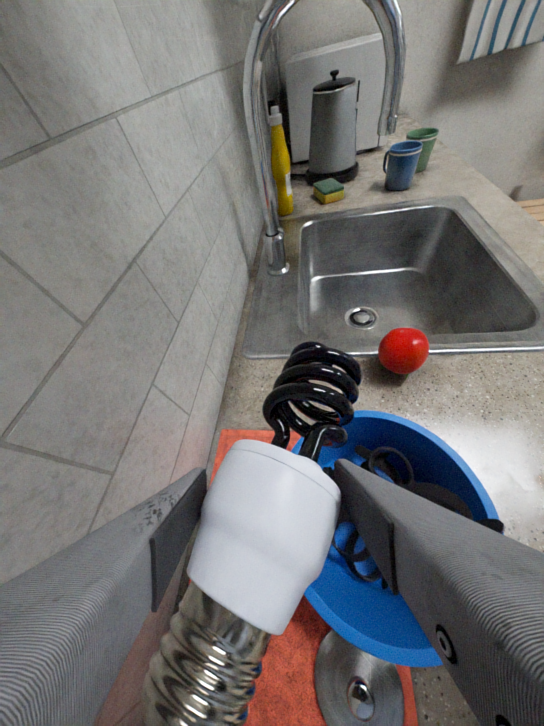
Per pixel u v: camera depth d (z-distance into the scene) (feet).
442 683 0.582
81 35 0.485
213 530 0.208
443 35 3.034
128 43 0.615
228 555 0.191
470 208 1.773
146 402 0.660
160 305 0.730
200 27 1.033
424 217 1.986
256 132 1.113
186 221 0.890
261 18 0.852
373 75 2.386
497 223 1.630
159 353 0.720
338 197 2.240
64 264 0.449
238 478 0.224
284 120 3.629
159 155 0.738
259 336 1.388
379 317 2.042
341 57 2.311
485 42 2.905
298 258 1.791
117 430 0.561
